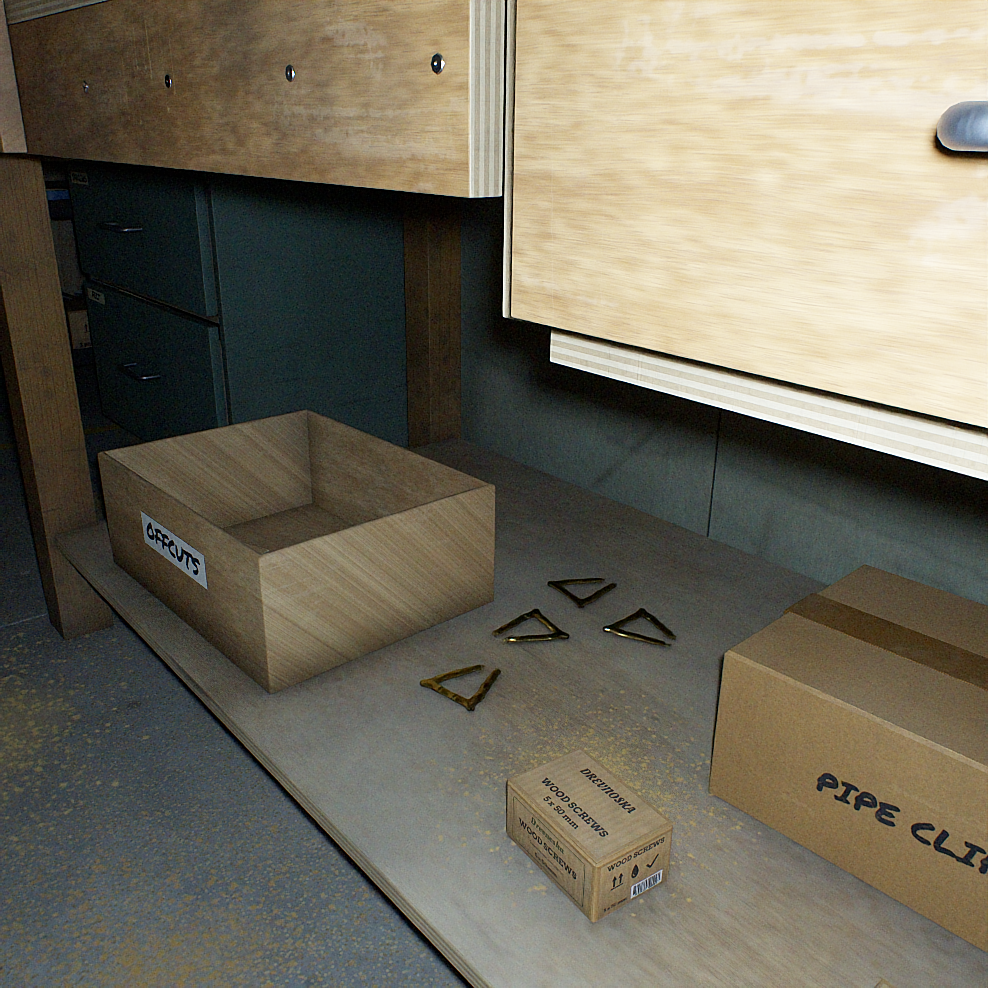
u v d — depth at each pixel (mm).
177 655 989
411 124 392
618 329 329
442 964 823
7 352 1196
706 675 966
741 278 285
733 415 1278
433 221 1529
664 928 659
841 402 302
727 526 1330
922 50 230
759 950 643
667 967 629
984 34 219
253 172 506
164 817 992
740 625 1065
